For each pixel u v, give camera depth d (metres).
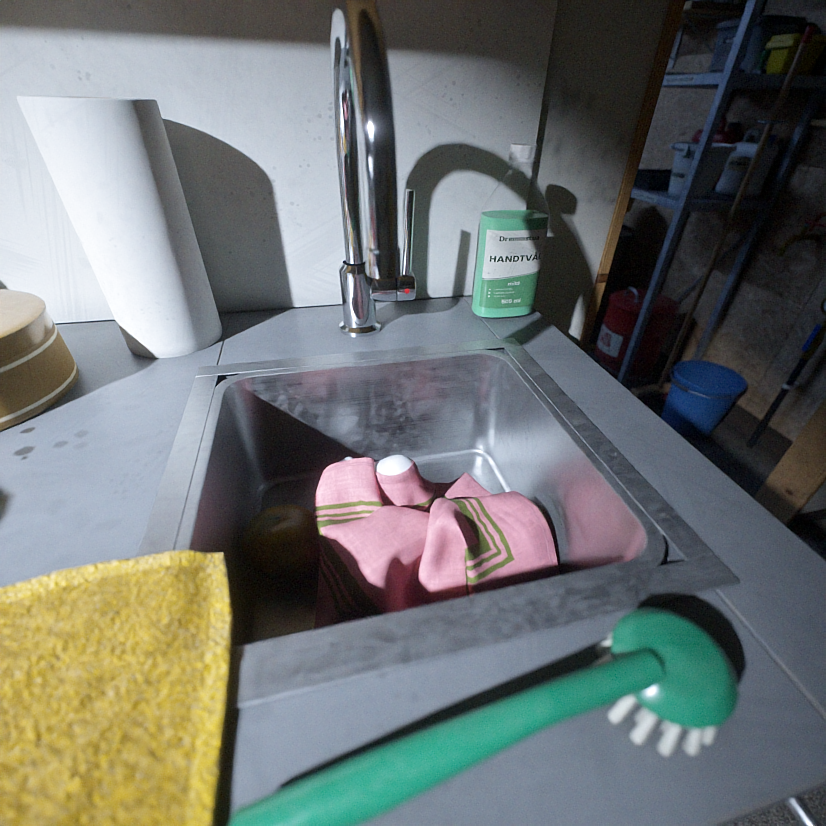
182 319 0.464
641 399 2.022
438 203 0.565
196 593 0.251
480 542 0.391
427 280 0.624
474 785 0.185
